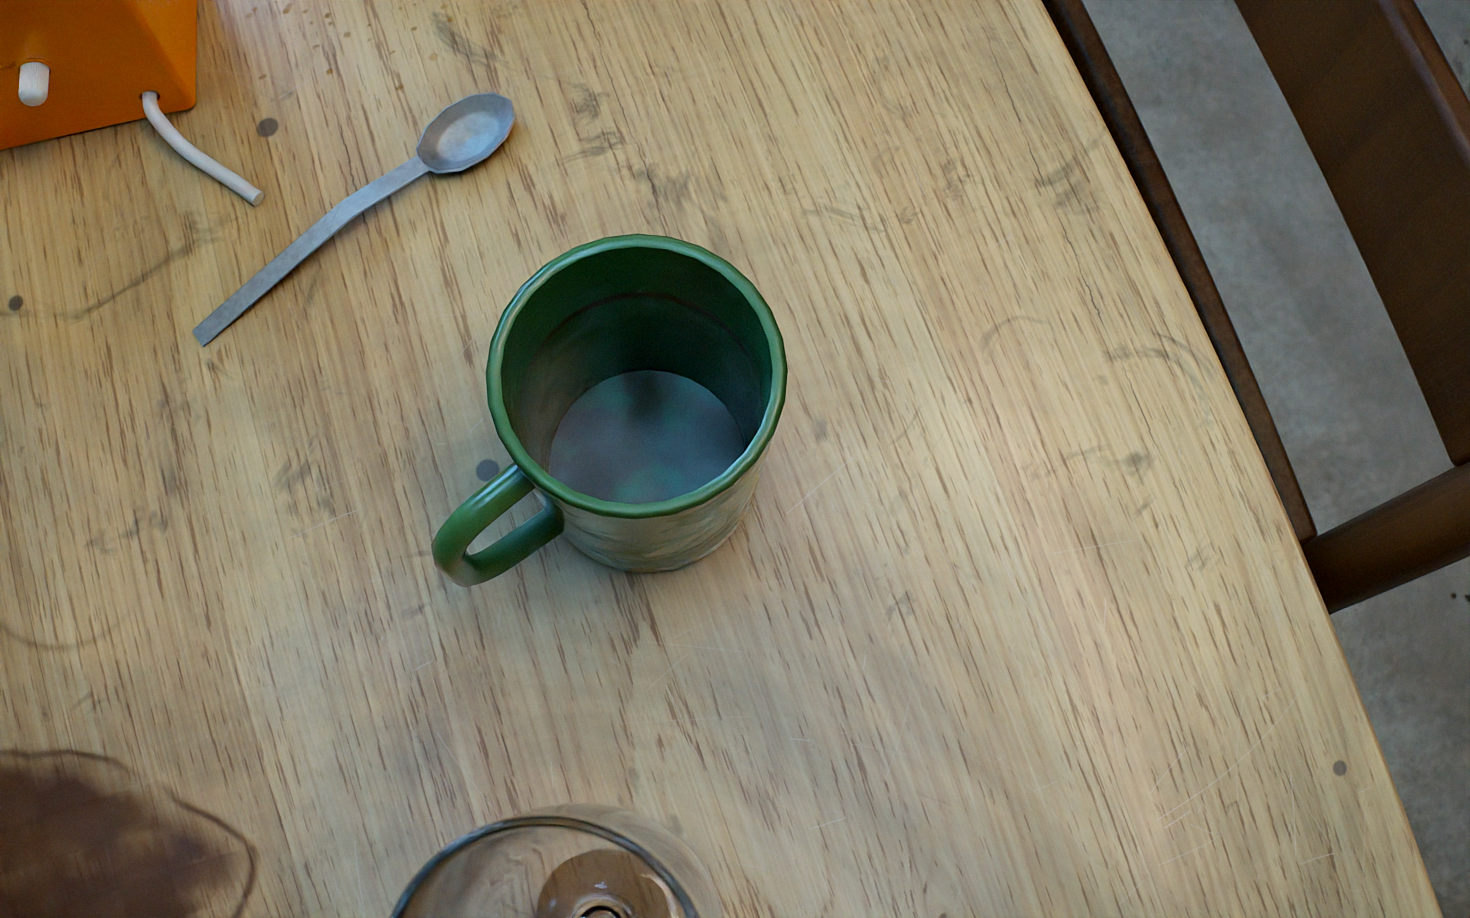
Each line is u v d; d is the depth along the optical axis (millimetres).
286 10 485
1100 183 474
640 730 417
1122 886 407
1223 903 406
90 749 410
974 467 443
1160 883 408
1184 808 414
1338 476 1234
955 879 407
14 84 429
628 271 375
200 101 474
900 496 440
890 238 465
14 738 409
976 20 491
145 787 407
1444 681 1182
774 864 407
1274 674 427
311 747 413
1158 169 537
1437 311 389
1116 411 450
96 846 400
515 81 478
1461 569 1212
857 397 449
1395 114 379
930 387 450
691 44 484
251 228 460
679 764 415
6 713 412
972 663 426
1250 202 1311
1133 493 442
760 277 460
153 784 408
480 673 421
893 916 404
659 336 418
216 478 436
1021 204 470
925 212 468
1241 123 1337
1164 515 441
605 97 477
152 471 436
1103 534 438
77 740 410
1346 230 1307
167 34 441
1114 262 465
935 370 452
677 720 419
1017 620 430
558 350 399
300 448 439
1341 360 1267
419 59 480
